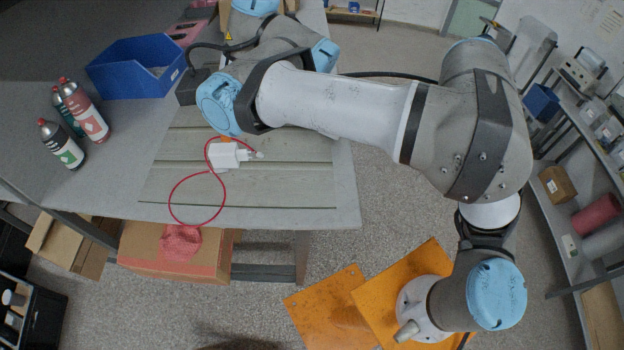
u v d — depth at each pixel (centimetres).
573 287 96.4
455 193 14.1
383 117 15.0
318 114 17.4
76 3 44.7
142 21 82.3
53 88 41.7
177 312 109.8
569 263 109.3
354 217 48.2
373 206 161.0
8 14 24.2
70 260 64.2
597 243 102.7
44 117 42.4
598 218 105.5
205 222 44.6
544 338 99.9
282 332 110.6
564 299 114.7
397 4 343.0
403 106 13.8
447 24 355.4
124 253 71.1
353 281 129.0
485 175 11.6
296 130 61.3
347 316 78.4
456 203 165.7
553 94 151.0
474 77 13.8
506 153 10.5
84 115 46.0
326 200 49.8
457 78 14.9
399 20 367.4
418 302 32.6
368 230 150.2
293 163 55.0
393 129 14.6
